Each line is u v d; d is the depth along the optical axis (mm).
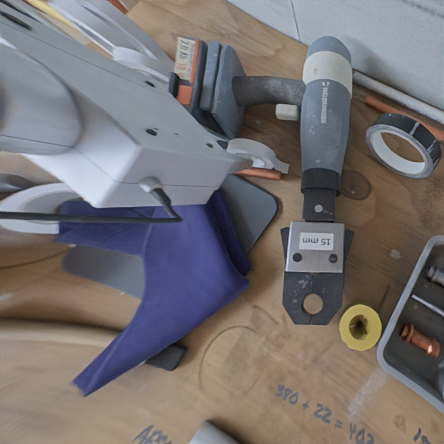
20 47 205
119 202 208
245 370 311
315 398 304
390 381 309
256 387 307
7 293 341
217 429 294
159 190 204
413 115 412
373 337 285
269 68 436
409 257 349
